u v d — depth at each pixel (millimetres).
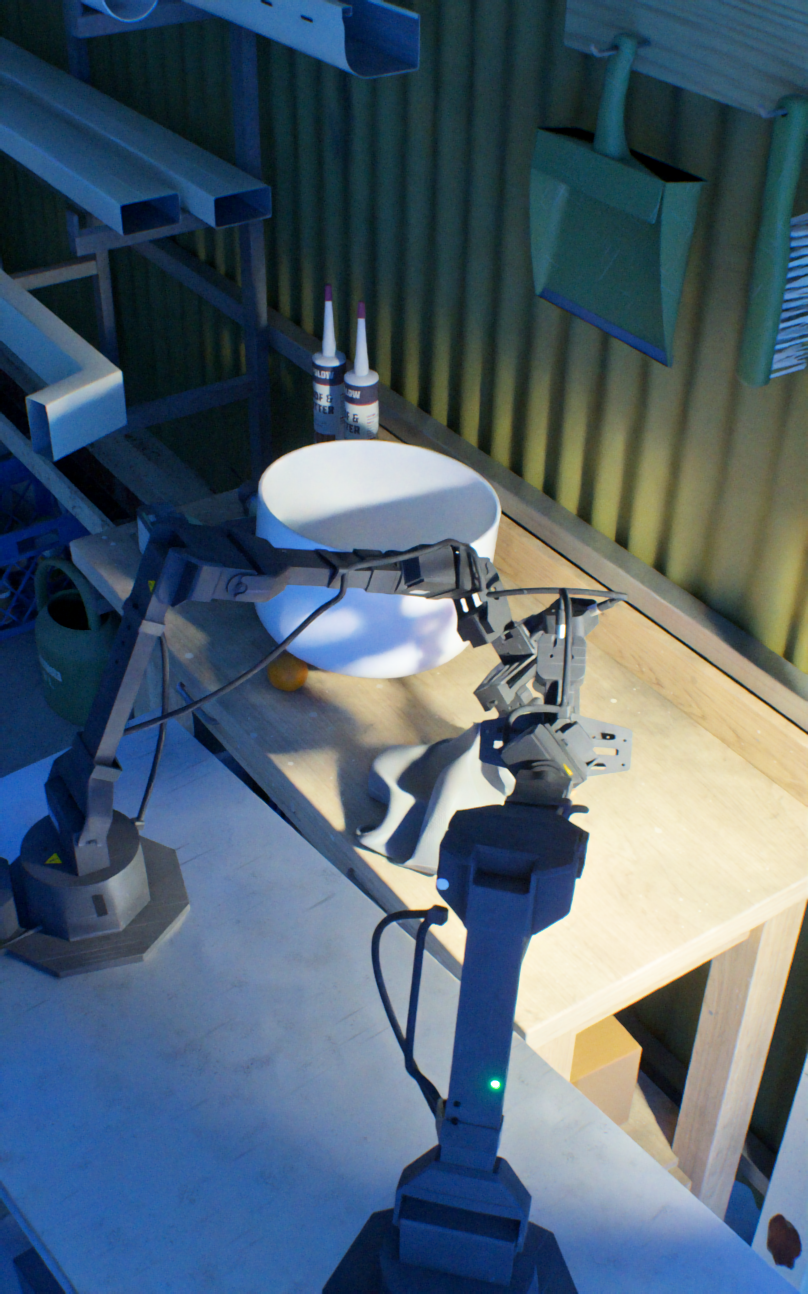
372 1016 1489
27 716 3307
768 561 1787
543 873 1035
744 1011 1902
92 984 1520
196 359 2990
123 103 2868
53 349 2512
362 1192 1331
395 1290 1168
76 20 2115
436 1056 1451
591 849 1723
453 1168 1132
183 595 1401
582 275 1762
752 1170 2181
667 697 1938
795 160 1413
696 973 2221
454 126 2025
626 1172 1348
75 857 1509
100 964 1529
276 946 1562
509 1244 1137
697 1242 1292
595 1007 1564
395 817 1703
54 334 2527
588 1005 1554
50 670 3233
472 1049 1095
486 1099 1107
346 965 1542
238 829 1701
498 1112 1108
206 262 2802
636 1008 2399
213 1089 1418
